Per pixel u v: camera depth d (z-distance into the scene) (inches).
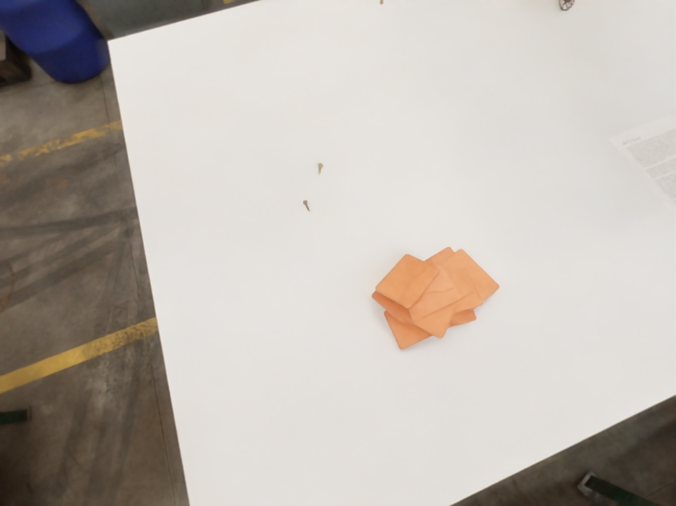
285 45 33.48
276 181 27.58
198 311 23.69
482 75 31.52
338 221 26.12
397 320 22.64
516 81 31.17
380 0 35.15
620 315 23.07
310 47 33.31
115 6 66.29
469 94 30.68
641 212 25.95
